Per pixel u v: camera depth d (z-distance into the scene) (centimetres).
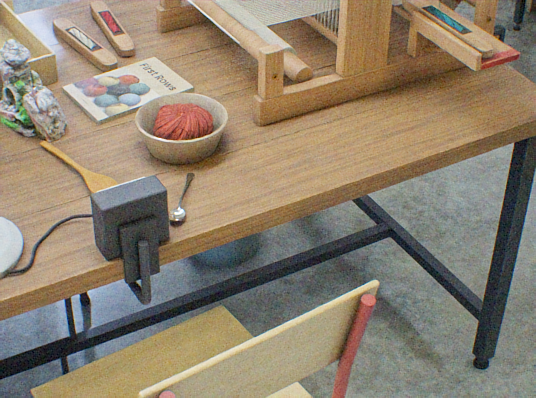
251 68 202.7
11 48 178.6
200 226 161.2
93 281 153.5
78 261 153.6
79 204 165.3
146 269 155.2
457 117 189.3
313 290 259.6
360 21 183.8
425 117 189.0
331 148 179.9
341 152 178.9
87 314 250.6
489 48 176.3
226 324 184.4
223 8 191.6
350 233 278.8
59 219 162.0
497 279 219.9
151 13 222.3
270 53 177.0
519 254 272.4
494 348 234.2
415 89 197.4
